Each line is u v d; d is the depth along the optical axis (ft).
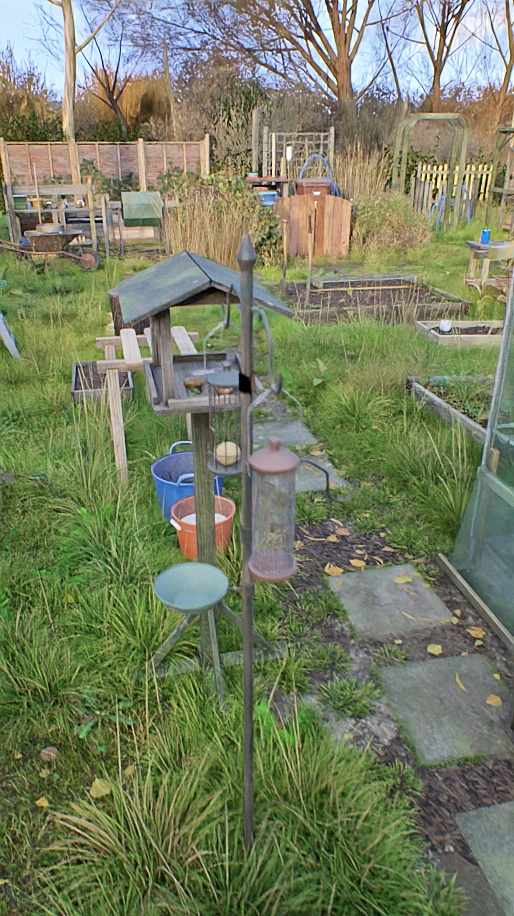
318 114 81.569
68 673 8.191
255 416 15.967
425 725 7.498
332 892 5.709
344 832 6.135
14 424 15.281
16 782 6.703
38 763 7.015
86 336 22.251
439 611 9.324
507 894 5.814
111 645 8.454
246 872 5.982
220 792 6.360
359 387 17.531
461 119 41.756
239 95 76.864
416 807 6.583
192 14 84.439
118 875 5.907
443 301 25.963
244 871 5.741
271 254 33.462
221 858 5.963
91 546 9.948
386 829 6.125
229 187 31.684
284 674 8.209
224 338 22.399
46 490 11.976
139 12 86.955
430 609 9.364
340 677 8.183
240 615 9.146
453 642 8.757
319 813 6.294
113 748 7.201
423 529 11.319
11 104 73.169
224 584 4.632
